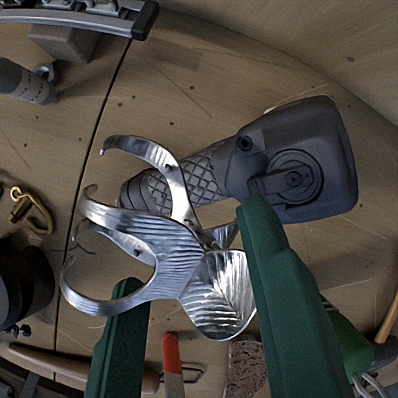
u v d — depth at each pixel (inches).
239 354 12.80
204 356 13.19
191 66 10.50
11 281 7.52
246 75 10.85
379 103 10.78
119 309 3.90
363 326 14.74
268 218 3.35
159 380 12.07
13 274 7.80
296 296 2.19
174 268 3.87
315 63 10.38
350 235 12.99
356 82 10.11
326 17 6.61
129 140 4.14
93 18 6.46
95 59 9.90
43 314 11.61
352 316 14.28
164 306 12.28
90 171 10.77
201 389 13.75
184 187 4.29
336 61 9.26
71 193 10.81
